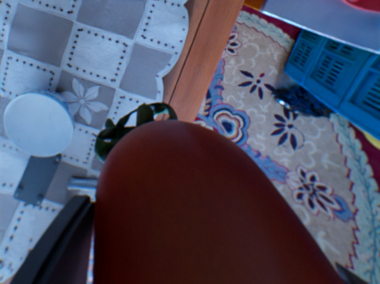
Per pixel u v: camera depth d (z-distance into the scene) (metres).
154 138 0.075
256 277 0.051
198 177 0.060
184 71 0.428
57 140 0.419
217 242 0.052
